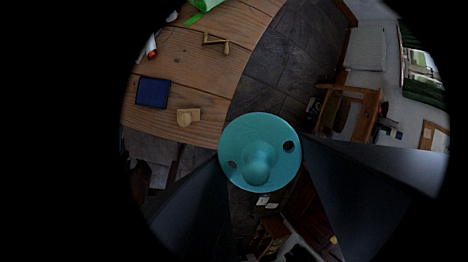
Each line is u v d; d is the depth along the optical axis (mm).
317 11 1015
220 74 254
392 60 884
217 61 237
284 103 1256
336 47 1392
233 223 1408
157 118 189
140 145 310
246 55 270
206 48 207
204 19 163
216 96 268
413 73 850
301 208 1592
